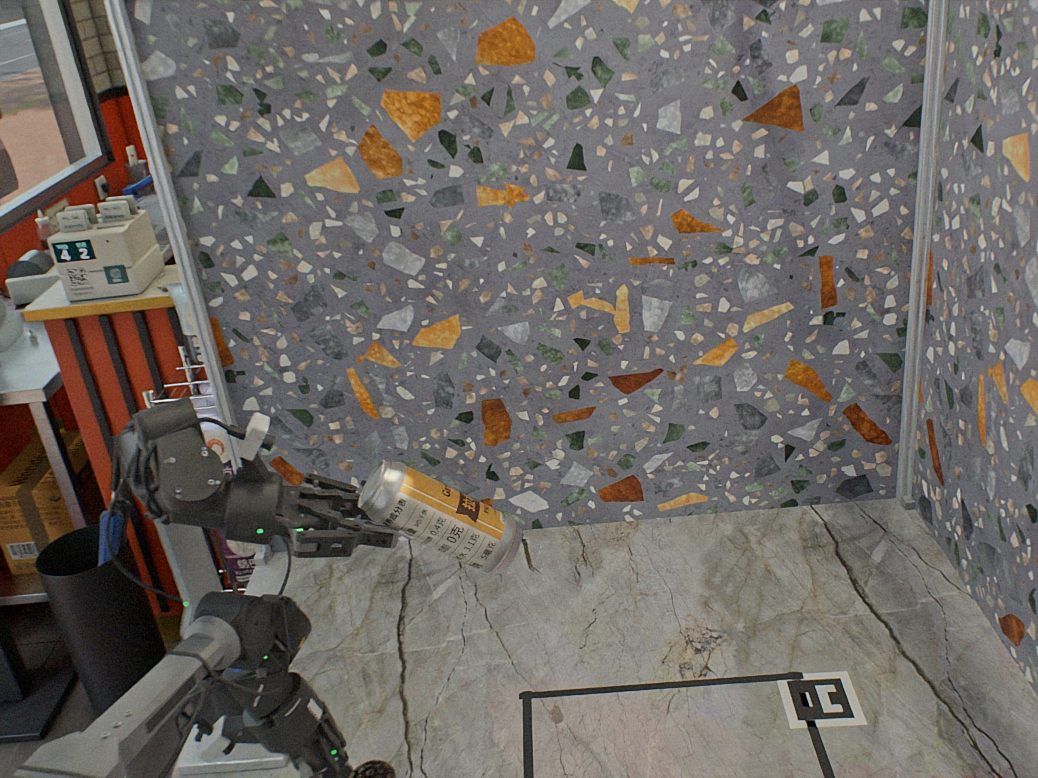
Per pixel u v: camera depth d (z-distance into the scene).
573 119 1.419
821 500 1.702
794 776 1.200
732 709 1.307
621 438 1.651
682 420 1.635
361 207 1.479
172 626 2.828
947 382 1.467
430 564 1.673
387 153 1.443
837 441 1.651
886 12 1.352
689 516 1.716
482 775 1.254
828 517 1.670
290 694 1.054
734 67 1.386
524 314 1.554
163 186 1.452
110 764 0.797
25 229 3.512
